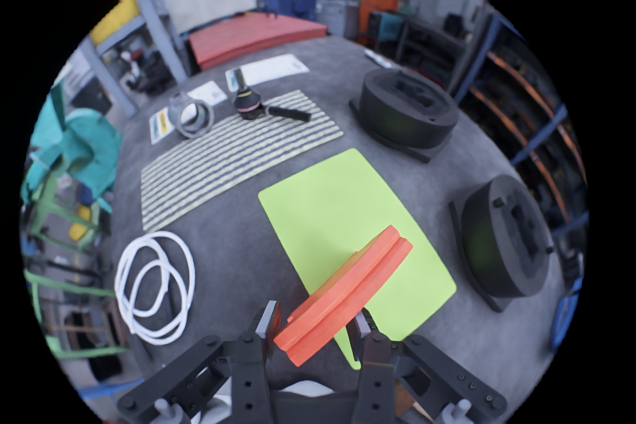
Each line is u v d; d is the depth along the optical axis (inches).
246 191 9.80
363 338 3.10
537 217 5.43
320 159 10.35
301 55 16.51
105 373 22.16
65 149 15.84
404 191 9.35
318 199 9.30
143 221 9.33
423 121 7.85
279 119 11.67
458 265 7.65
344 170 9.90
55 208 22.09
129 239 9.10
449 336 6.40
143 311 7.44
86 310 30.33
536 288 4.15
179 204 9.58
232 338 7.06
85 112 19.28
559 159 24.17
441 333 6.52
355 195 9.29
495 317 6.26
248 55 17.70
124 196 10.47
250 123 11.71
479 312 6.57
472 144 10.74
